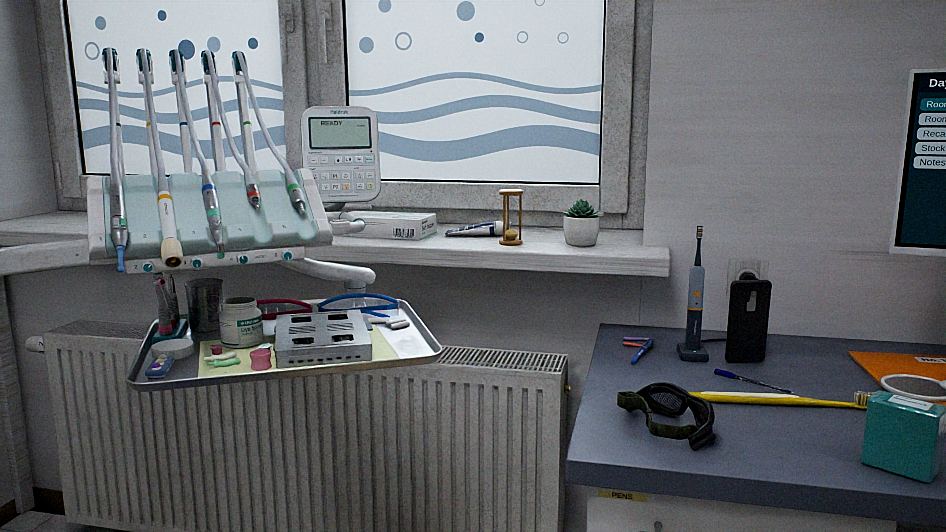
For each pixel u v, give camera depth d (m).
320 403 1.781
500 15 1.881
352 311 1.326
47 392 2.188
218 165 1.583
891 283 1.580
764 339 1.460
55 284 2.101
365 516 1.806
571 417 1.813
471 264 1.658
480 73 1.922
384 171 2.040
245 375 1.055
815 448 1.100
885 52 1.495
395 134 2.011
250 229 1.120
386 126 2.012
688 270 1.675
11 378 2.145
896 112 1.512
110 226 1.056
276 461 1.835
